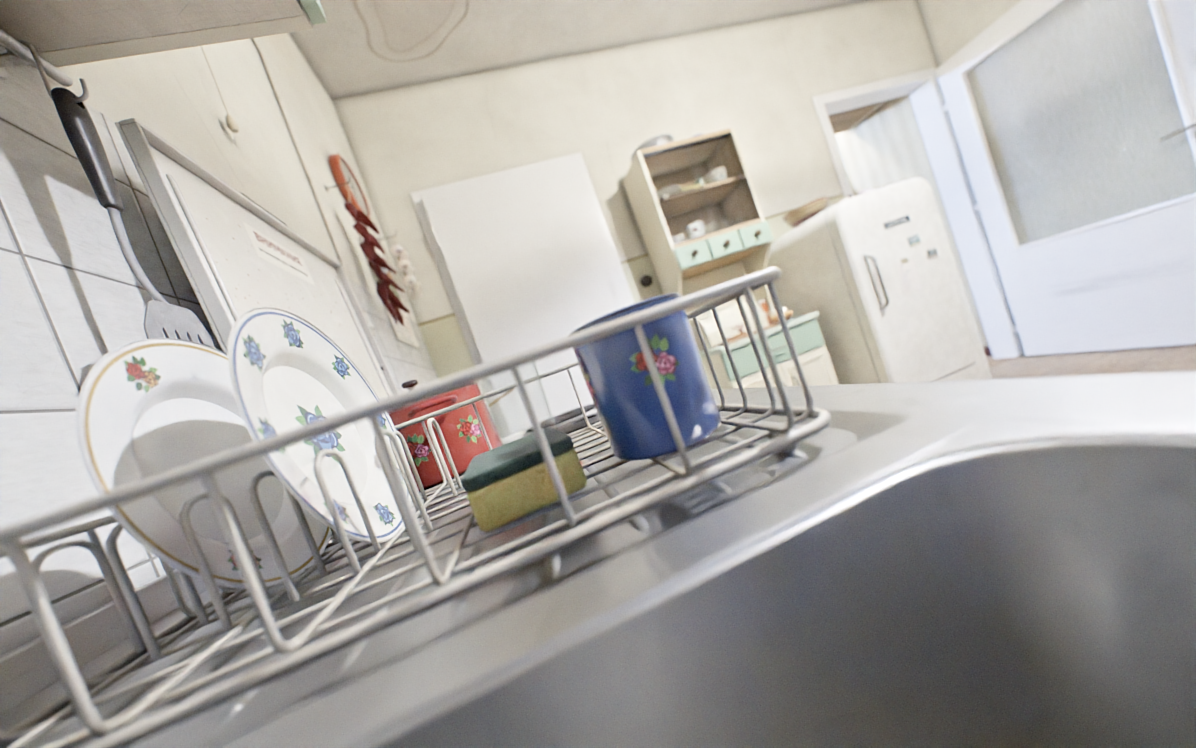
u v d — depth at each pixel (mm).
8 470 275
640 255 2078
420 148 1870
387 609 194
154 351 240
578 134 2030
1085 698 127
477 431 558
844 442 196
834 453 172
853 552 131
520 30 1792
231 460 139
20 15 364
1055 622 129
